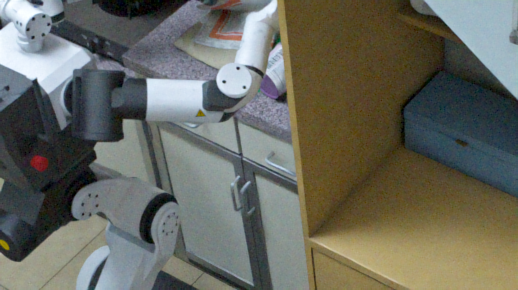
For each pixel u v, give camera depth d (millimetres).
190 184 3471
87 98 2493
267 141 3087
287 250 3406
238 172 3266
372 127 2806
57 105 2548
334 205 2812
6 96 2480
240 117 3069
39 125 2577
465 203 2835
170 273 3812
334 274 2822
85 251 3879
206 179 3400
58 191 2782
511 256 2728
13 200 2777
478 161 2834
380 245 2756
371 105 2754
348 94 2638
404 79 2841
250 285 3656
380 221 2803
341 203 2839
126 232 3278
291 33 2334
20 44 2555
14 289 3782
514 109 2850
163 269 3823
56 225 2846
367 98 2723
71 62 2560
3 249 2811
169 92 2534
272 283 3583
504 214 2810
